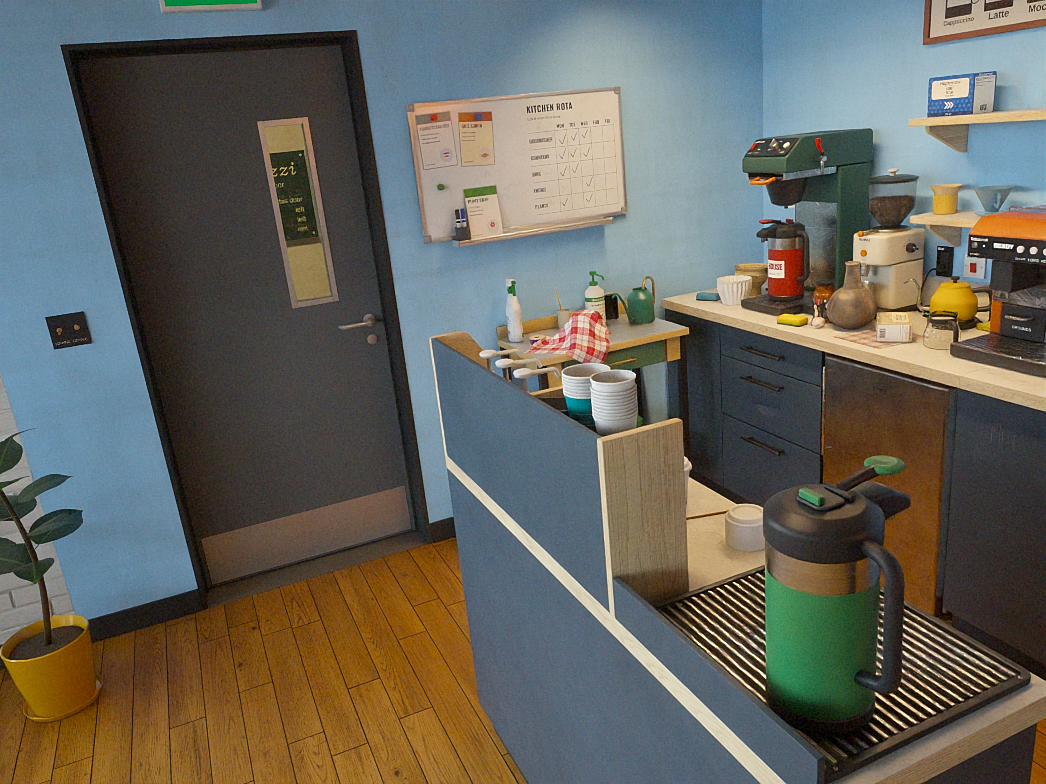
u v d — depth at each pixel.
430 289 3.384
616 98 3.497
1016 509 2.351
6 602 3.015
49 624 2.759
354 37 3.020
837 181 3.211
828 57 3.412
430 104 3.178
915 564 2.747
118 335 2.945
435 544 3.663
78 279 2.850
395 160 3.195
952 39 2.861
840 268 3.312
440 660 2.846
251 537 3.492
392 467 3.681
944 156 3.014
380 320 3.490
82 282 2.857
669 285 3.863
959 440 2.480
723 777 1.170
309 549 3.613
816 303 3.094
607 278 3.716
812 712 1.076
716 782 1.193
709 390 3.642
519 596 1.871
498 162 3.352
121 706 2.775
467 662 2.820
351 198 3.314
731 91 3.740
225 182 3.108
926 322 2.985
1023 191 2.768
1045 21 2.562
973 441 2.435
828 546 0.990
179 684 2.861
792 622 1.052
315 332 3.389
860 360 2.752
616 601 1.382
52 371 2.887
